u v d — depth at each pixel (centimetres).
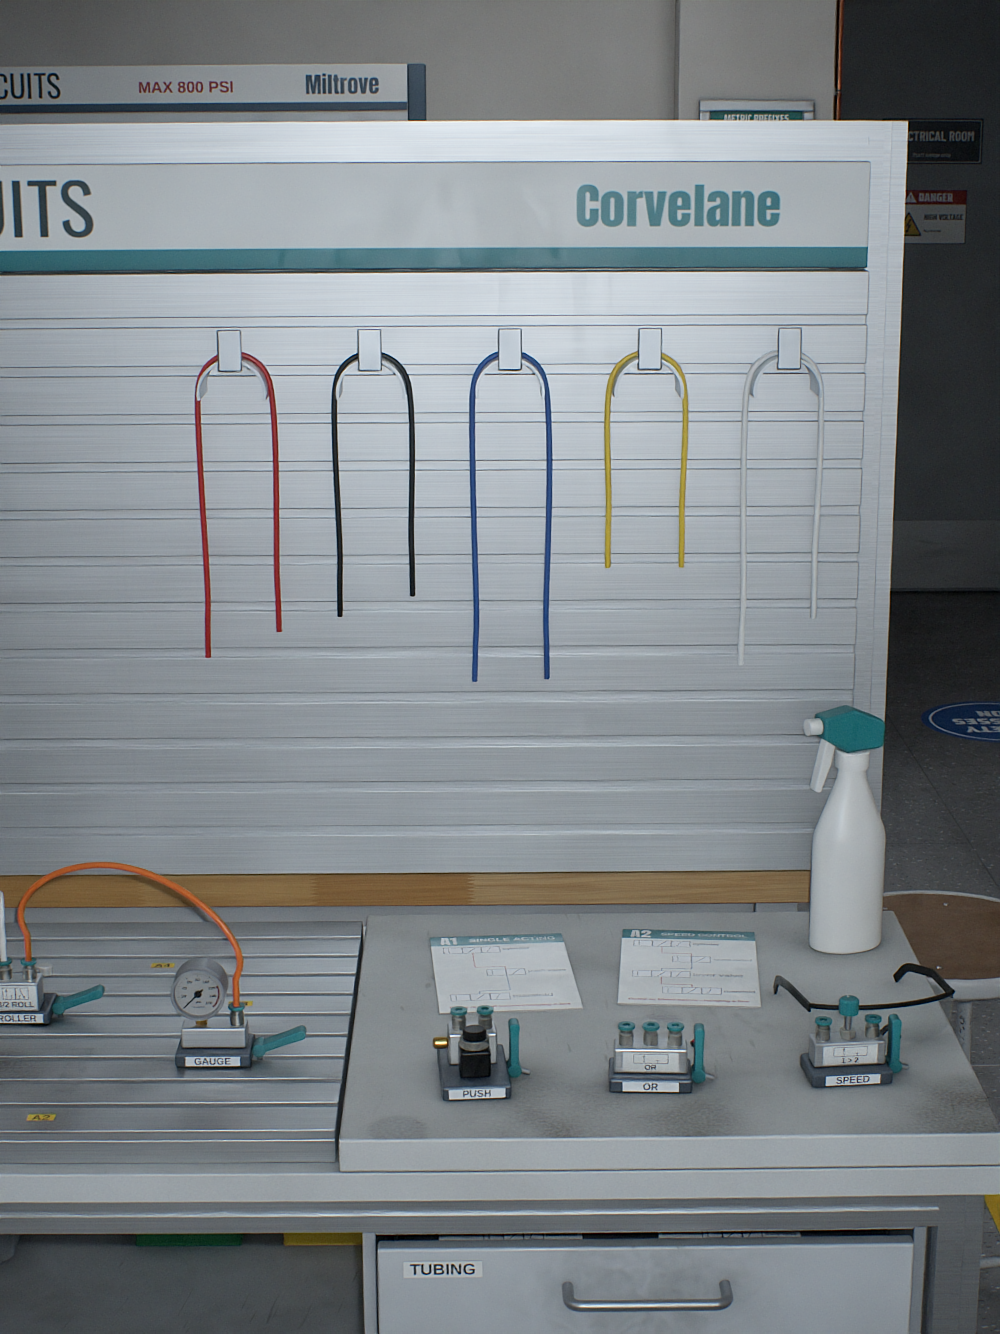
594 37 505.9
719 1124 194.3
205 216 227.7
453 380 231.1
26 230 227.8
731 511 236.0
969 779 574.5
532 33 505.5
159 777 241.6
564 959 230.6
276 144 228.3
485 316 230.5
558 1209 196.3
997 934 305.4
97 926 240.4
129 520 234.4
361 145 228.5
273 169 226.6
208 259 228.8
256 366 225.9
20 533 234.6
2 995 214.2
